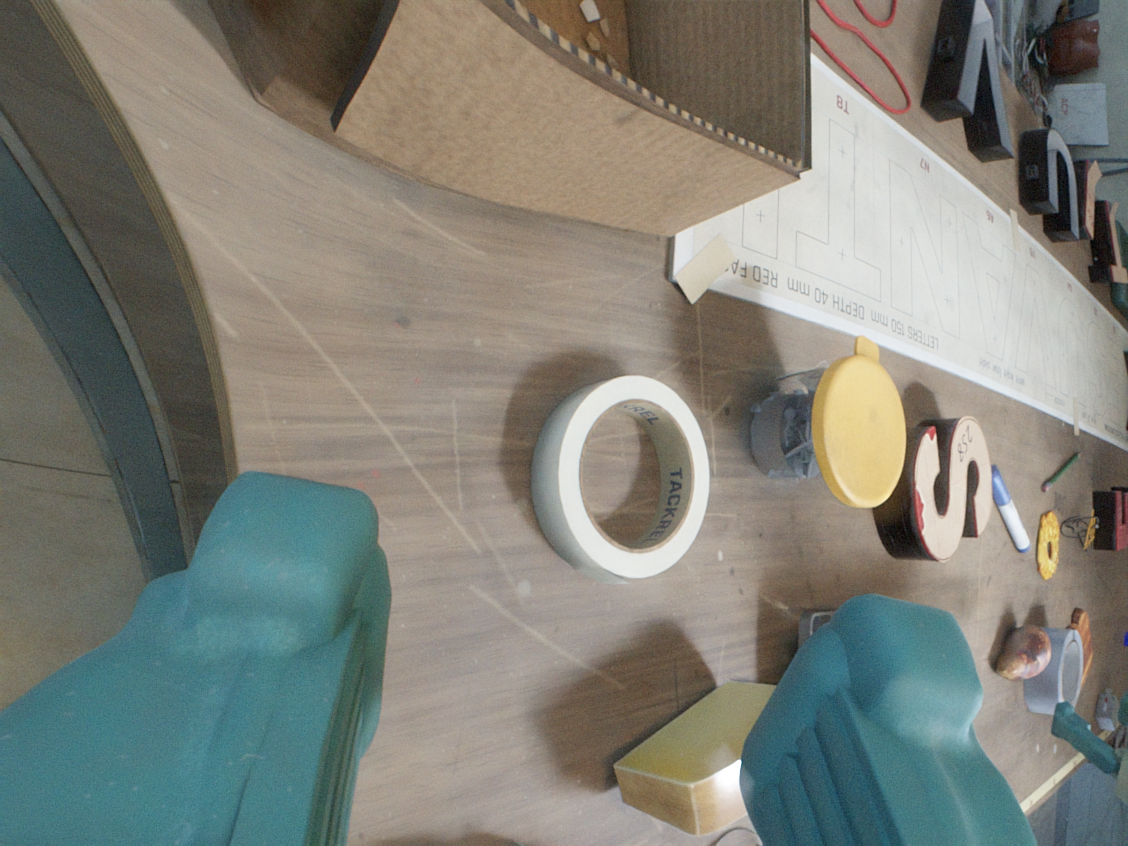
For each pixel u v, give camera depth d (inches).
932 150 24.17
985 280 28.75
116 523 26.35
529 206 10.32
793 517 20.75
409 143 8.10
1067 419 39.13
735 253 16.68
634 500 15.91
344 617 2.14
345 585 2.07
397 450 10.94
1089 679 48.60
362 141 7.98
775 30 10.91
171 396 22.10
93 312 21.04
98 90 7.68
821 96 17.97
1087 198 36.11
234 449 8.56
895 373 24.17
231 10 7.88
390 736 11.75
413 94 7.39
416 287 10.37
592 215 11.36
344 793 2.27
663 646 17.34
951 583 29.58
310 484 2.05
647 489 16.17
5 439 24.38
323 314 9.17
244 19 7.80
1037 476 36.46
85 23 7.51
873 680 3.14
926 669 3.16
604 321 14.17
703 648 18.48
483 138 8.23
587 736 15.76
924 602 27.88
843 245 20.30
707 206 12.07
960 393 28.36
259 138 8.34
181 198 7.85
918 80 22.59
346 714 2.09
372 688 2.57
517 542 13.55
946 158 25.16
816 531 21.74
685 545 16.20
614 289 14.16
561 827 15.40
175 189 7.82
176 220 7.83
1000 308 30.29
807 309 19.47
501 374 12.41
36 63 20.48
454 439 11.89
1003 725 36.22
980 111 25.26
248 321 8.39
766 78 11.27
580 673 15.38
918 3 21.83
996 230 29.22
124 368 21.51
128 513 22.36
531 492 13.61
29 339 24.68
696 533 16.42
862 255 21.19
